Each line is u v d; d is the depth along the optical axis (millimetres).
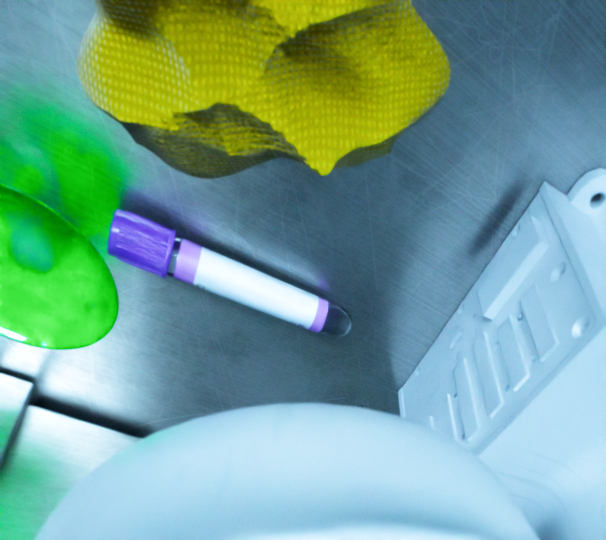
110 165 163
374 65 136
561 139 168
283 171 169
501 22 143
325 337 222
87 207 172
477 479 72
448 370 211
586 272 149
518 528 67
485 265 202
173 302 203
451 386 206
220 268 181
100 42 129
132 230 167
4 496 206
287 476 59
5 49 139
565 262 159
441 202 181
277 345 223
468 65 150
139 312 205
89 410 243
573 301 152
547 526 208
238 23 124
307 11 120
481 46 147
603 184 176
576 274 152
